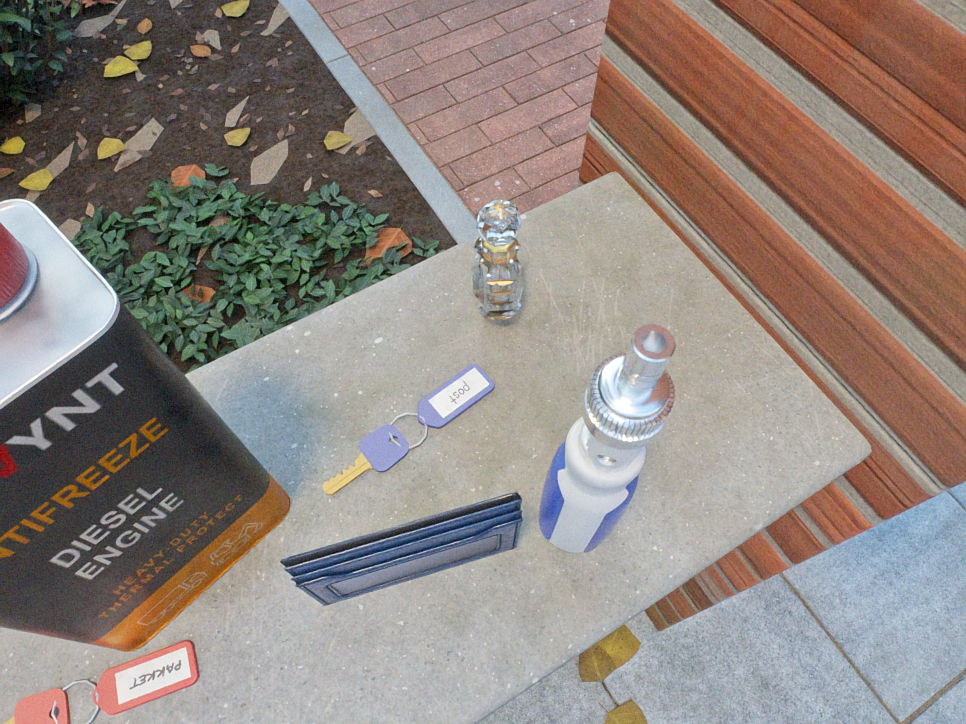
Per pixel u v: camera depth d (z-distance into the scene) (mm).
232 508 300
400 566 314
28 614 236
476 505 275
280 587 335
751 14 306
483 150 1313
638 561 340
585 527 287
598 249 434
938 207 271
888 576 928
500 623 326
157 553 276
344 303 415
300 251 1183
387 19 1508
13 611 229
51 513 212
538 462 366
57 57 1454
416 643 322
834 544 447
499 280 368
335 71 1423
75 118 1362
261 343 401
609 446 216
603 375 206
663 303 414
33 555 218
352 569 289
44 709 306
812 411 379
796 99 307
